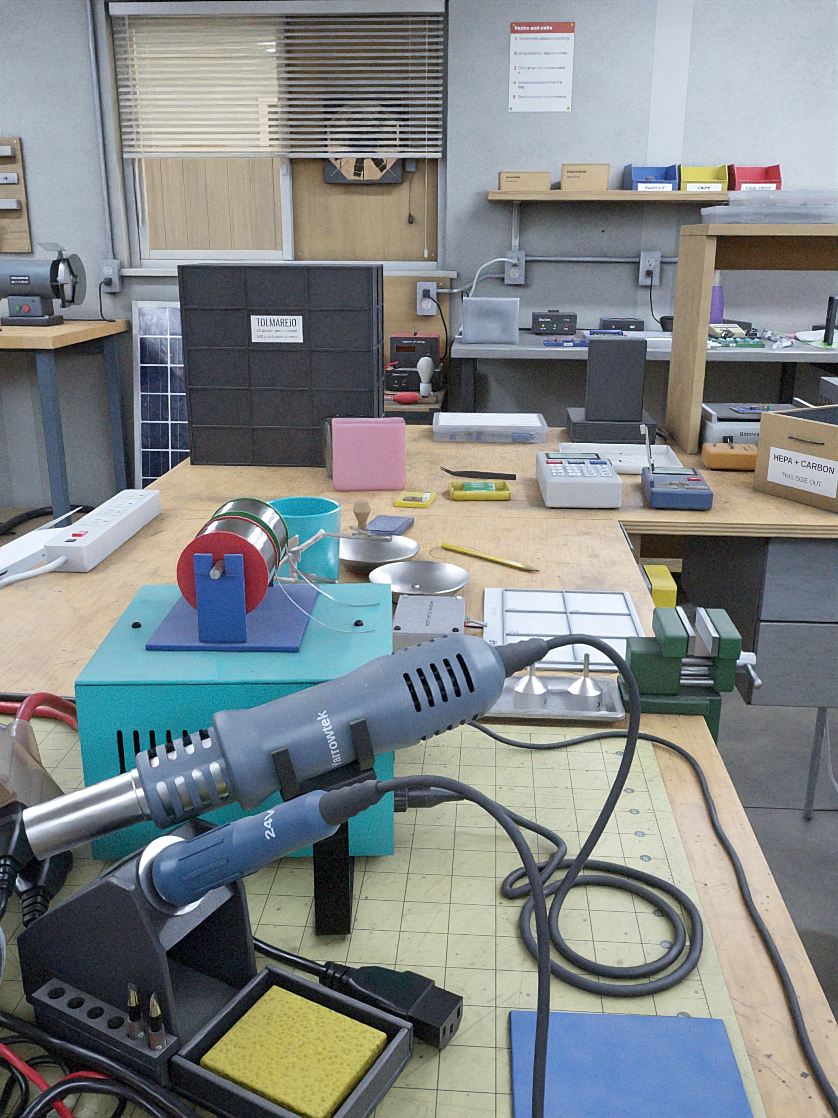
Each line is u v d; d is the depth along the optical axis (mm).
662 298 3622
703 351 1673
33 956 458
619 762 700
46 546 1092
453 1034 455
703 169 3466
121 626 618
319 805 379
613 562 1144
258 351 1564
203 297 1545
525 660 505
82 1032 431
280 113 3587
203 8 3443
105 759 556
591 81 3424
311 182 3681
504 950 514
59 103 3564
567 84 3430
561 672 852
